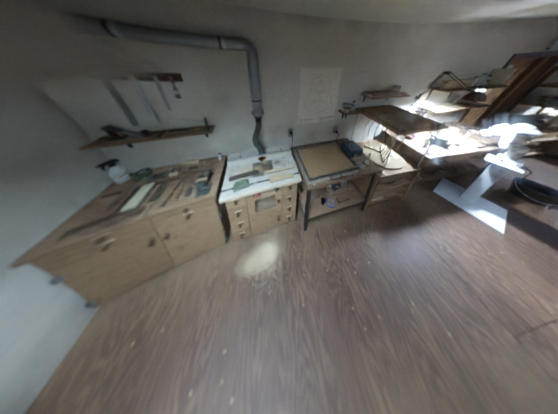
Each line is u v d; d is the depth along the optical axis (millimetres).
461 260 1789
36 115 1122
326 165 1663
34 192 1105
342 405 1157
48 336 1247
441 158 1979
